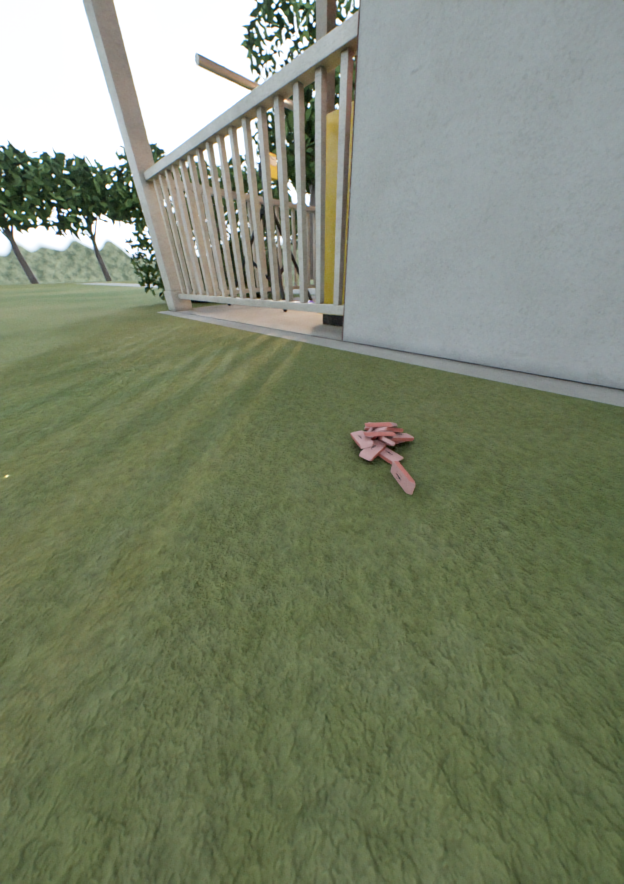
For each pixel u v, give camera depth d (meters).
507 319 0.792
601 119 0.551
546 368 0.775
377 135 0.829
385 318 1.056
